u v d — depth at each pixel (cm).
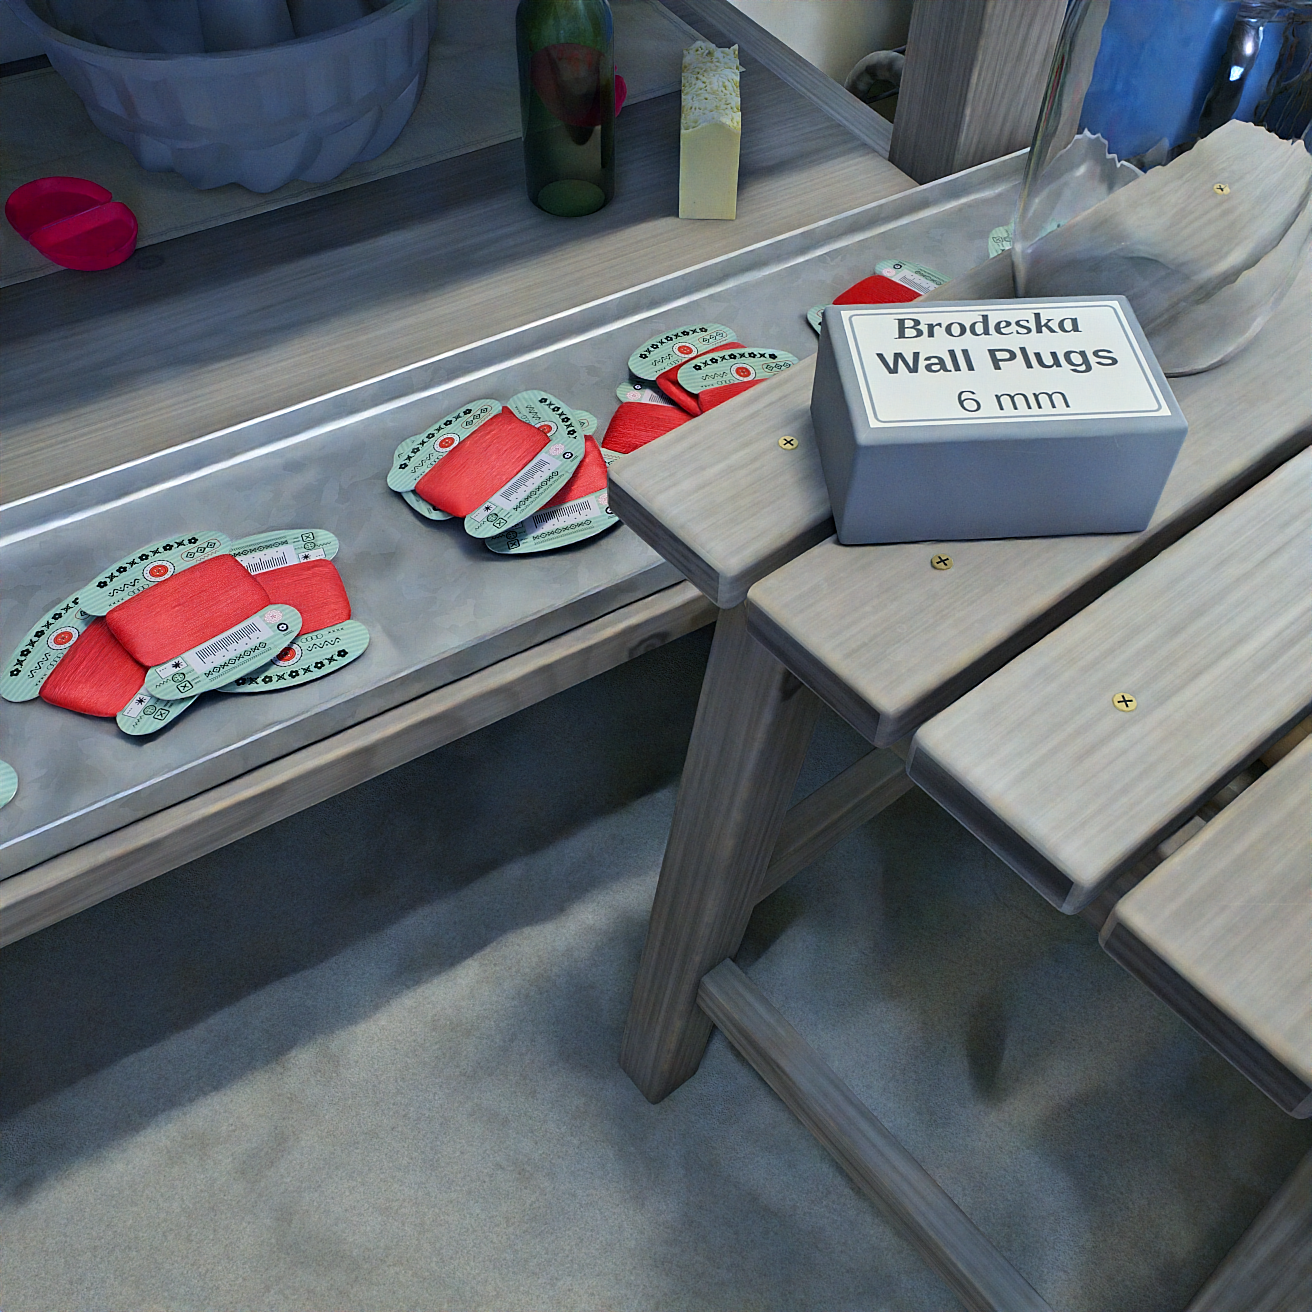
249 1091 74.1
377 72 73.0
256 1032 76.2
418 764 88.0
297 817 85.3
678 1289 68.0
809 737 50.0
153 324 69.9
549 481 58.1
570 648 56.1
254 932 80.2
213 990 77.8
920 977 79.0
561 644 56.1
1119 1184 71.7
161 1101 73.7
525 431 60.2
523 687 55.9
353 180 78.7
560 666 56.3
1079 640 36.4
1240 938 30.8
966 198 77.1
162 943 79.6
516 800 86.4
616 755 88.7
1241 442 41.6
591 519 58.9
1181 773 33.7
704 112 73.2
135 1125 72.9
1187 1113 74.2
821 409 40.1
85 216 74.4
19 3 70.7
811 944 80.2
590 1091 74.3
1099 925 38.6
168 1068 74.9
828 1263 68.9
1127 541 38.9
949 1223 55.7
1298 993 30.0
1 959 78.9
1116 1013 77.8
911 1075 75.2
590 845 84.3
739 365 65.3
